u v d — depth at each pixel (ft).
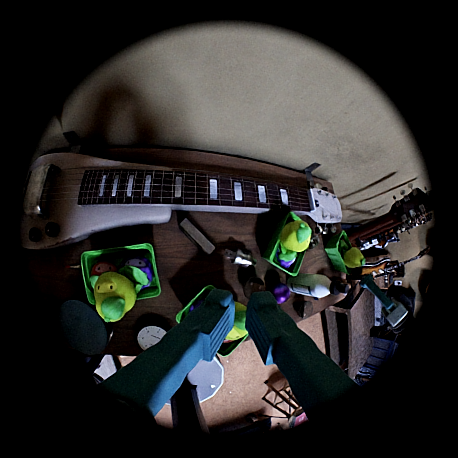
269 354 0.191
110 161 0.648
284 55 0.362
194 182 0.741
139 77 0.417
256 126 0.835
